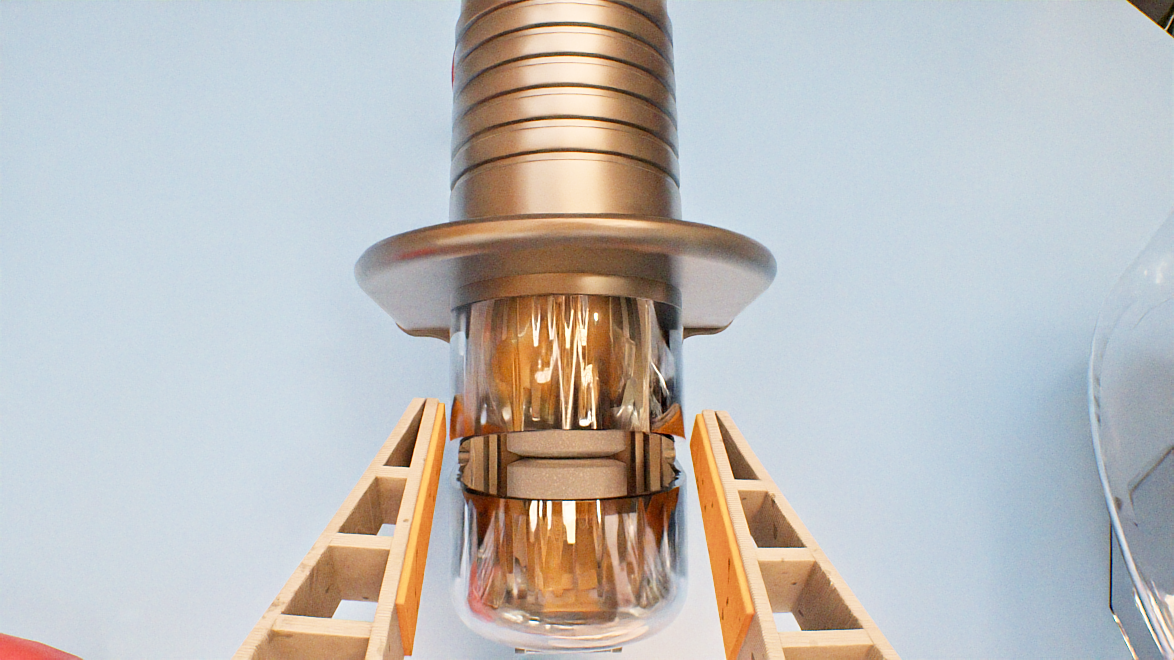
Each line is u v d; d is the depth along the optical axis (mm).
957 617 200
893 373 258
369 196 297
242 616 186
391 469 101
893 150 349
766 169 329
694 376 251
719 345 260
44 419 218
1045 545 216
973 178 341
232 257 270
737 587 88
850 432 240
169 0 404
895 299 282
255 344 245
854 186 327
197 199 290
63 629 177
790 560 91
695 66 383
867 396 250
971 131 369
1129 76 448
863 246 301
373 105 339
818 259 293
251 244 275
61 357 234
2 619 176
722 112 356
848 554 212
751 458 108
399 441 107
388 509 103
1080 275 302
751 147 339
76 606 182
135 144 312
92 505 202
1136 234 327
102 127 319
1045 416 250
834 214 312
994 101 394
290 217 286
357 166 309
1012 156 358
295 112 333
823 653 80
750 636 85
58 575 186
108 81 345
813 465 231
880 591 204
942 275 293
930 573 209
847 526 218
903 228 311
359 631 77
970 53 432
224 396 231
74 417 220
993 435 243
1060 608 202
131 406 225
